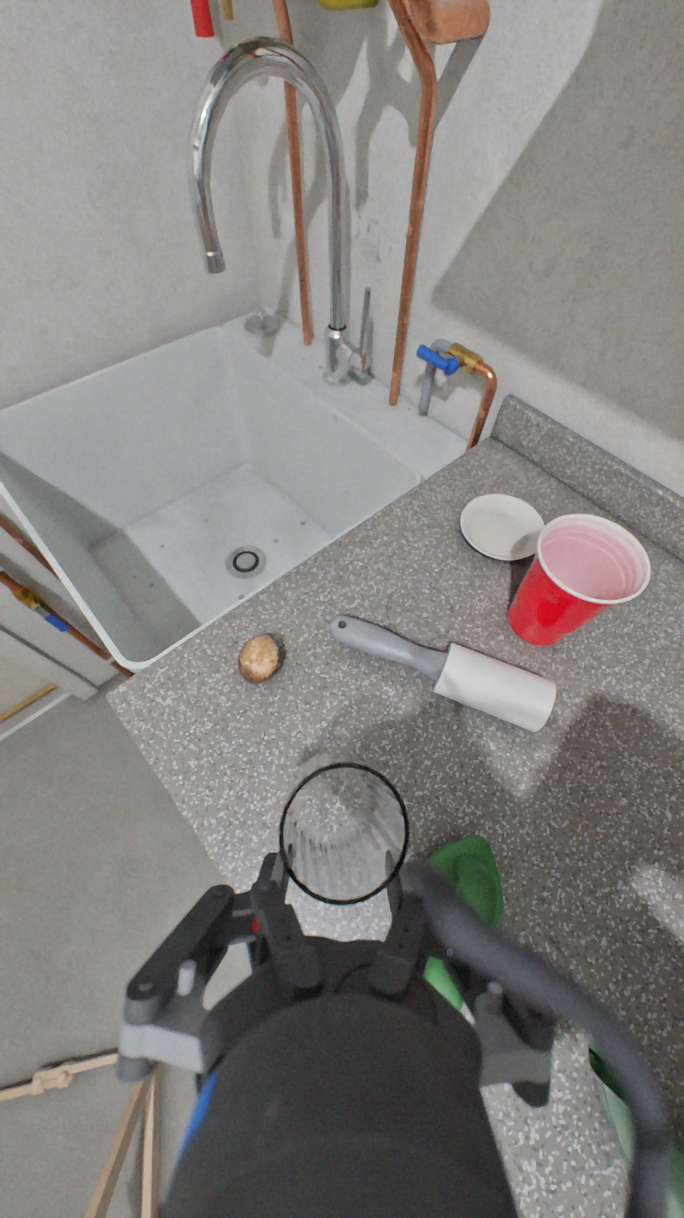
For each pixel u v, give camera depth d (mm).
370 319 674
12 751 1240
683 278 376
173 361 790
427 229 521
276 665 403
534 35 357
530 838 362
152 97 571
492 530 518
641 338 425
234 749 390
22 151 528
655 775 389
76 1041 946
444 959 175
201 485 1012
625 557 377
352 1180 68
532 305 483
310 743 395
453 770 387
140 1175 854
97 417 764
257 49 386
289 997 126
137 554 921
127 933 1041
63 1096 904
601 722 412
